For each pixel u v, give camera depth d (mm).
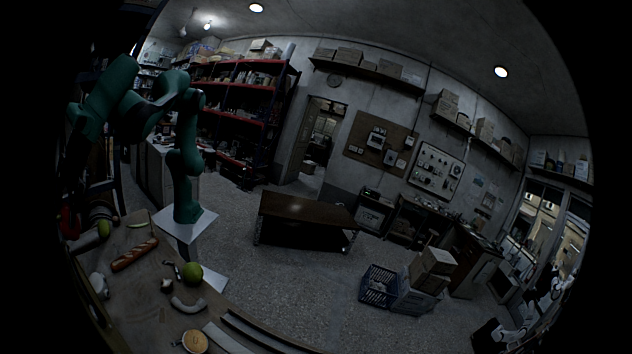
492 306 1258
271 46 2585
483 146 2247
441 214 2432
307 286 1441
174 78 308
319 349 304
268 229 1846
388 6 1342
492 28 587
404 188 2934
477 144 2336
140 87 2506
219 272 1191
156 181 1304
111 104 94
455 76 2185
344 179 3211
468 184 2536
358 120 2917
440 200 2768
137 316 124
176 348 136
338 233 2283
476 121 2250
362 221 2953
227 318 303
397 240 2947
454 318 1189
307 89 3056
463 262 1695
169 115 3718
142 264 270
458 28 1052
